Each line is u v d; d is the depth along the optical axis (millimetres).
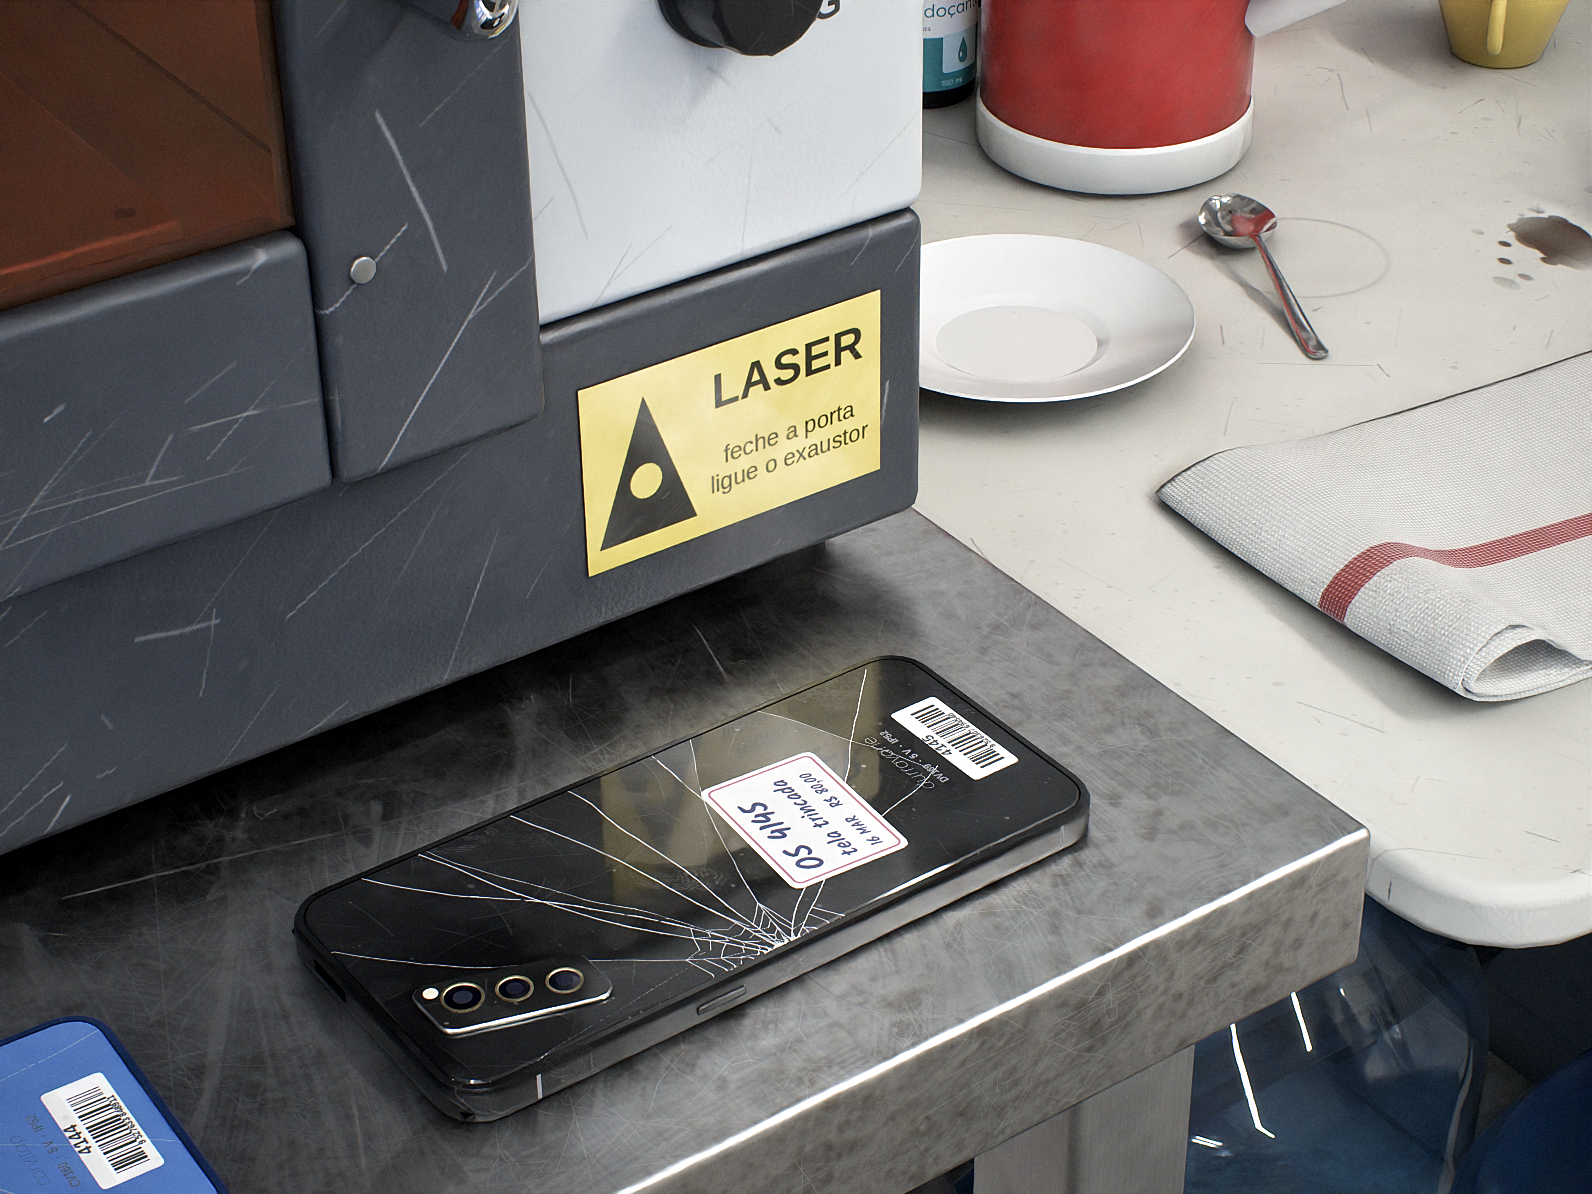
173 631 652
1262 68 1271
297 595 667
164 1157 586
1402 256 1123
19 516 594
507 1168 595
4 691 634
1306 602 927
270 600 664
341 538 667
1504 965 1795
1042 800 678
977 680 734
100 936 656
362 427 632
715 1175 602
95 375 589
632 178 670
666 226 681
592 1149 599
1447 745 864
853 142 702
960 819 672
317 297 614
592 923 643
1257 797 693
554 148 654
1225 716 877
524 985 624
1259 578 939
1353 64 1273
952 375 1032
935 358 1047
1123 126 1148
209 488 617
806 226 705
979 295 1086
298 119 592
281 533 657
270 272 602
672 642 750
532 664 742
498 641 708
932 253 1099
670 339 697
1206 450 1005
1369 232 1140
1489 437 999
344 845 682
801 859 661
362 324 621
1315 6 1135
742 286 702
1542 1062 1797
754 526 739
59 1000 639
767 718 706
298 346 614
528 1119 606
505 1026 616
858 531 792
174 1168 583
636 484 710
